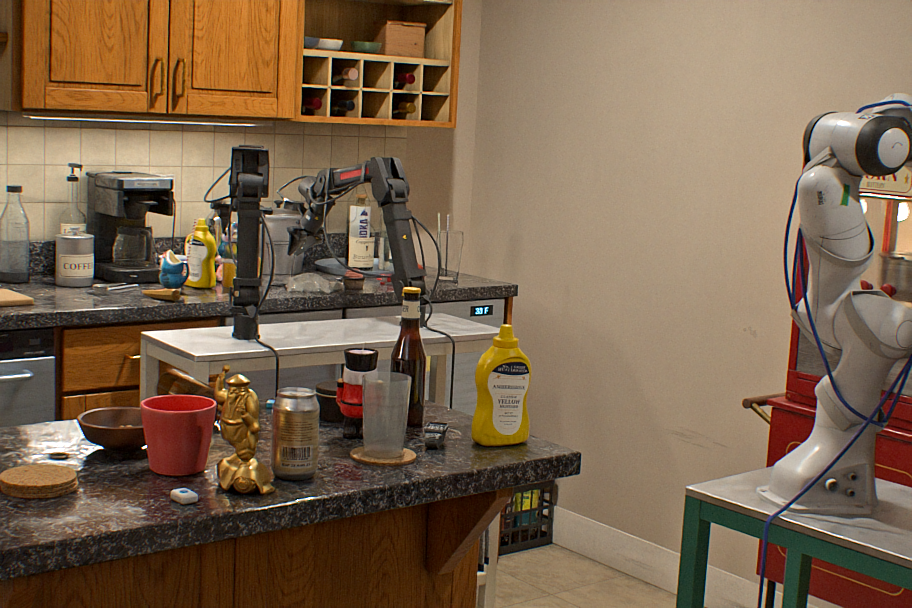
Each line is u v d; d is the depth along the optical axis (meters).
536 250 4.416
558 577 4.069
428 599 2.181
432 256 4.601
